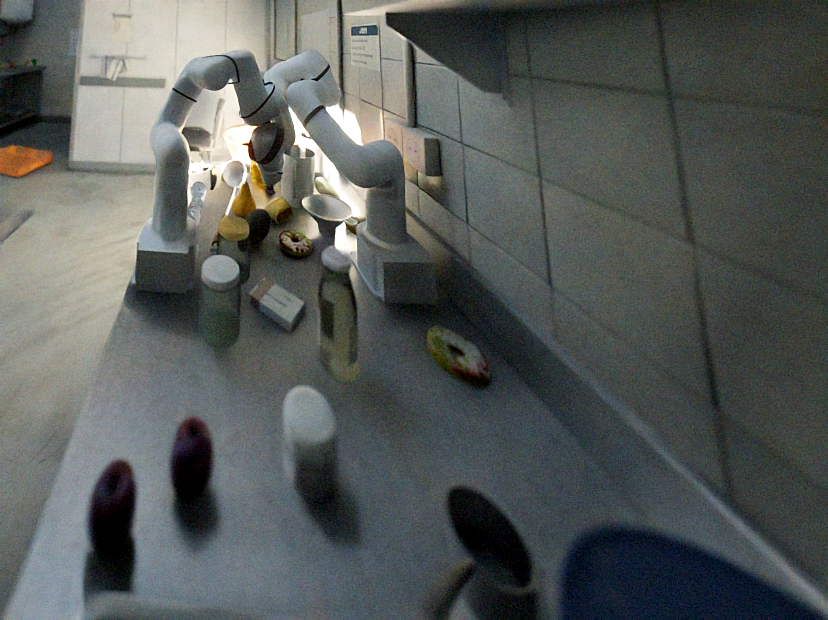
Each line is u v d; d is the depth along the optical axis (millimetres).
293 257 721
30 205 2427
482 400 442
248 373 469
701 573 202
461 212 621
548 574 298
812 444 253
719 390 300
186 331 533
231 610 274
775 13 275
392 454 381
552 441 398
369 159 631
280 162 796
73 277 1722
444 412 426
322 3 1499
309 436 351
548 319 455
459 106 634
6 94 4670
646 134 356
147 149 3080
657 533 217
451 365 475
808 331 256
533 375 453
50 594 280
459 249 623
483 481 360
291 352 502
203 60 786
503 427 411
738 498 288
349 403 434
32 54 4827
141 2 3269
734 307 293
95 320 1467
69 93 4738
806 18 261
